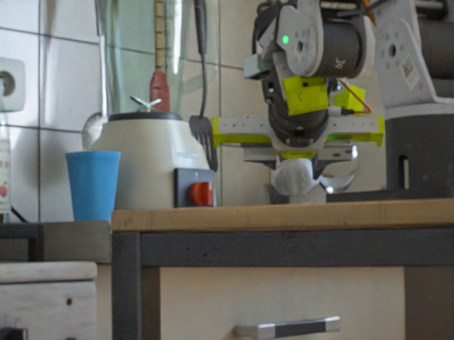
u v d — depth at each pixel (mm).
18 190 1787
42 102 1834
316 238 778
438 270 2130
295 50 1127
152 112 1616
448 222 725
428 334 2137
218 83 2178
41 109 1832
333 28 1110
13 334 983
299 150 1248
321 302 1408
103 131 1637
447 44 966
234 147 2206
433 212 731
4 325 997
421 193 887
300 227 785
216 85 2173
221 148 2176
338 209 768
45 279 1033
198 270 1235
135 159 1578
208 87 2155
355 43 1114
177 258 840
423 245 735
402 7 971
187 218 835
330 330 1348
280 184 1383
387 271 1530
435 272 2134
